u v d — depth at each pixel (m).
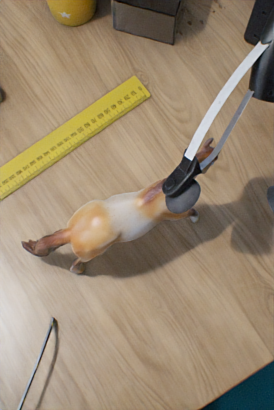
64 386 0.972
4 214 1.026
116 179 1.038
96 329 0.989
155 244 1.016
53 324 0.983
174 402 0.967
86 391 0.971
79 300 0.998
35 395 0.970
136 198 0.906
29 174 1.036
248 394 1.239
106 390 0.971
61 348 0.984
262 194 1.032
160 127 1.055
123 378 0.975
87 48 1.084
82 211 0.903
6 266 1.009
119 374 0.976
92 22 1.094
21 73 1.075
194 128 1.055
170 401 0.968
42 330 0.989
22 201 1.030
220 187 1.035
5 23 1.093
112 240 0.897
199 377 0.975
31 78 1.073
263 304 0.997
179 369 0.977
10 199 1.031
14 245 1.016
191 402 0.967
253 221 1.024
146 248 1.015
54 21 1.094
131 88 1.066
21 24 1.093
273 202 0.957
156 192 0.895
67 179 1.038
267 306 0.996
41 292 1.001
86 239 0.896
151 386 0.972
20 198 1.031
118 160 1.044
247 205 1.029
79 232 0.897
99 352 0.982
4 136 1.053
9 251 1.014
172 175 0.856
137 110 1.061
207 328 0.990
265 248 1.015
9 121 1.058
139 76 1.074
